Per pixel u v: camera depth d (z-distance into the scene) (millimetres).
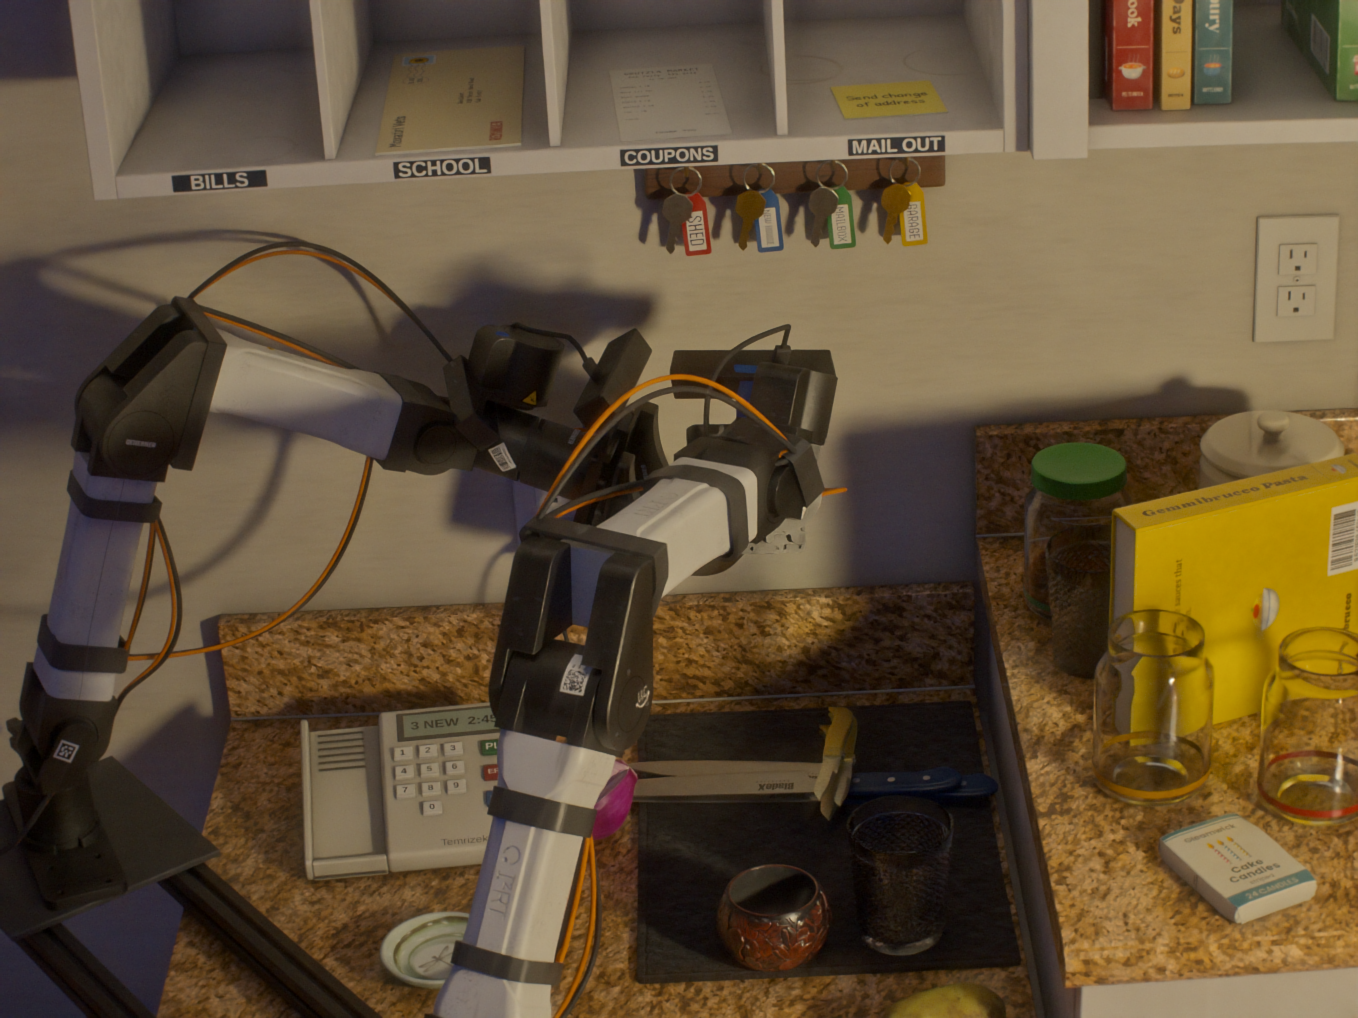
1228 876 1905
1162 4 1944
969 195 2300
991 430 2381
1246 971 1871
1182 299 2343
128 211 2301
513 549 2449
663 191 2281
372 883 2255
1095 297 2342
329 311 2344
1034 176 2292
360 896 2238
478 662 2475
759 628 2461
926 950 2127
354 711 2498
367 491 2422
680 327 2353
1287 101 1991
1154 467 2391
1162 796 2008
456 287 2335
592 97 2065
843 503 2430
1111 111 1984
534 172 1970
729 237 2316
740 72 2102
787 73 2095
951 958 2115
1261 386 2380
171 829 2273
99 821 2254
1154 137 1959
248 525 2437
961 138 1960
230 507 2428
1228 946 1867
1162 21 1950
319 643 2466
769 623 2459
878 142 1961
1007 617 2289
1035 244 2320
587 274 2331
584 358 2215
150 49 2109
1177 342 2361
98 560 2150
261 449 2403
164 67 2164
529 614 1791
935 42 2150
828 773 2262
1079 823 2007
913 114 1993
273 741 2464
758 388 2022
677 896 2211
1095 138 1960
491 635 2463
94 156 1961
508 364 2249
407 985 2125
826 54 2134
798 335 2357
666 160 1966
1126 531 2034
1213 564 2052
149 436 2104
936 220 2310
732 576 2462
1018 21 1920
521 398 2256
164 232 2310
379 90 2110
